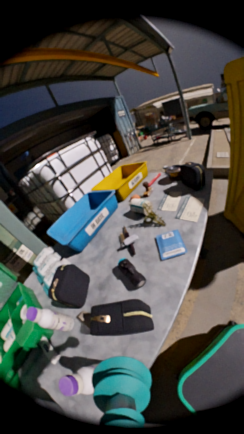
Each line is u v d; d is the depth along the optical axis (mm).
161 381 429
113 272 338
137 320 154
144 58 2273
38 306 298
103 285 317
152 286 272
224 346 343
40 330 211
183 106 3102
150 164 3078
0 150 2082
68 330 232
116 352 184
